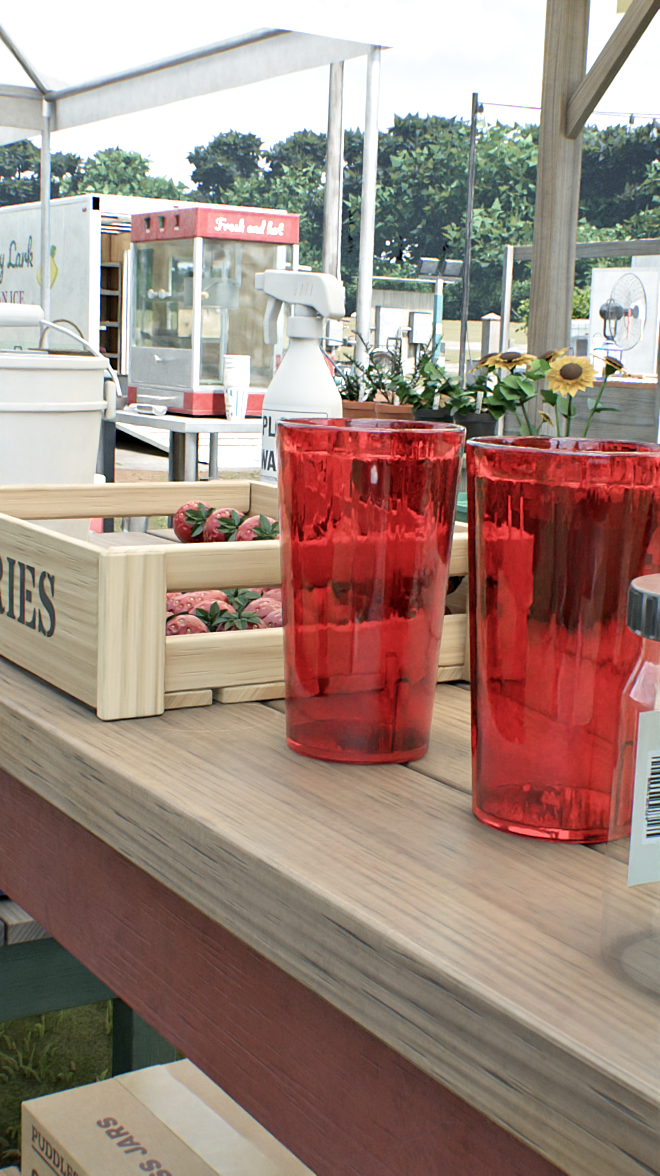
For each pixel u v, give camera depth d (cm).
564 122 432.8
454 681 88.6
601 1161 41.7
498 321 999.4
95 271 1440.8
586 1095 42.0
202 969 70.7
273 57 600.8
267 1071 65.9
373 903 52.6
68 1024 238.9
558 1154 43.2
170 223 553.4
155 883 74.5
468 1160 53.7
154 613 76.1
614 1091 41.1
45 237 793.5
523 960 48.2
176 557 77.4
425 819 62.1
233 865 58.9
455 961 47.9
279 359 1560.7
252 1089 67.1
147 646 76.2
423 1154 56.1
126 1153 128.4
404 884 54.5
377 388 371.8
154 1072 142.6
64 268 1490.5
